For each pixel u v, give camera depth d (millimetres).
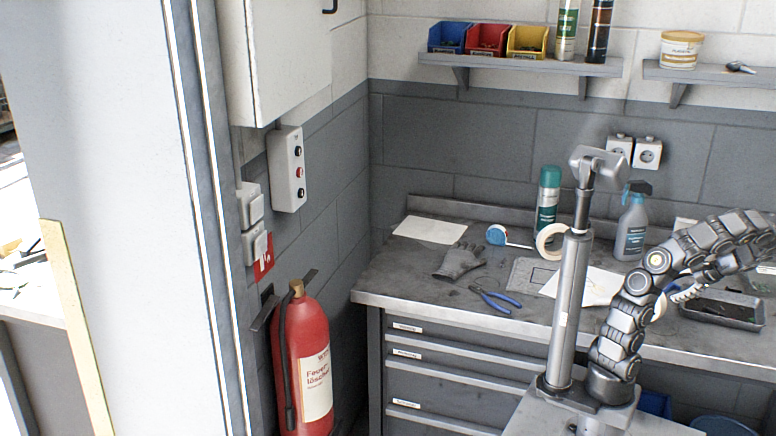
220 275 1414
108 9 1167
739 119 1830
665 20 1785
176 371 1530
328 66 1506
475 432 1910
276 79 1279
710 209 1961
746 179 1892
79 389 1952
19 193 4507
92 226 1416
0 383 2763
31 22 1235
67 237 1457
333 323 2161
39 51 1259
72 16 1199
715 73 1620
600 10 1707
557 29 1804
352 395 2469
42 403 2048
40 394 2031
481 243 2047
